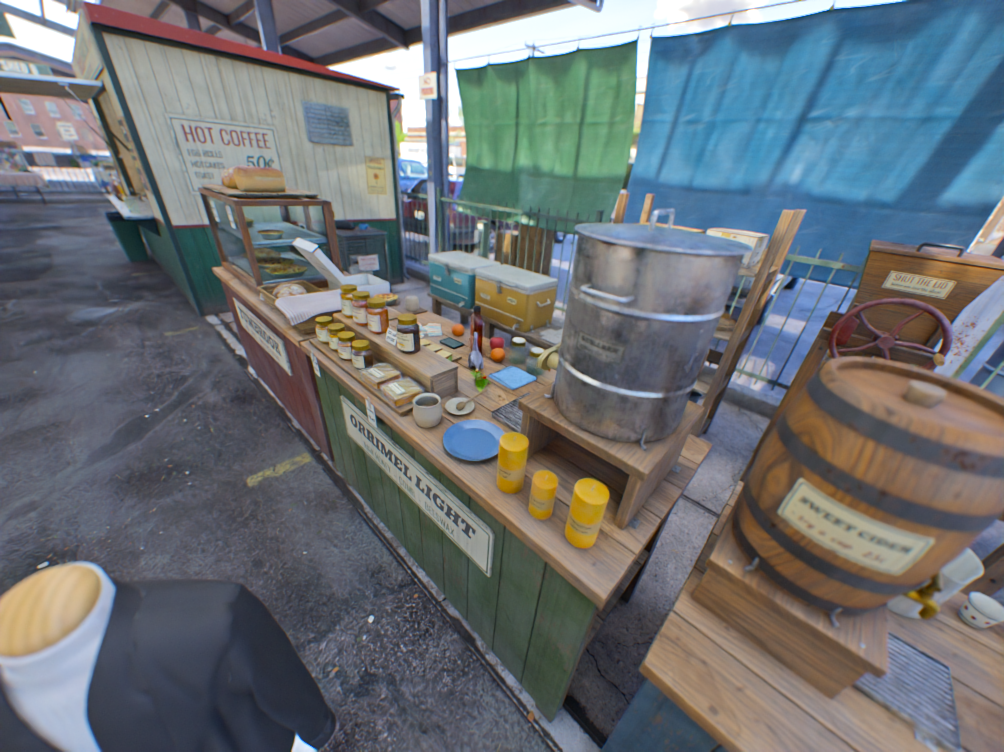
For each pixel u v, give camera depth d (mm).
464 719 1177
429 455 1038
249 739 667
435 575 1419
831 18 2140
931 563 519
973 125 2029
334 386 1514
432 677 1268
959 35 1886
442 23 4035
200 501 1828
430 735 1137
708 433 2663
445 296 3569
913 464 477
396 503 1457
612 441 815
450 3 6879
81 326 3429
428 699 1215
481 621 1245
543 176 4045
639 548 808
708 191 3049
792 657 676
